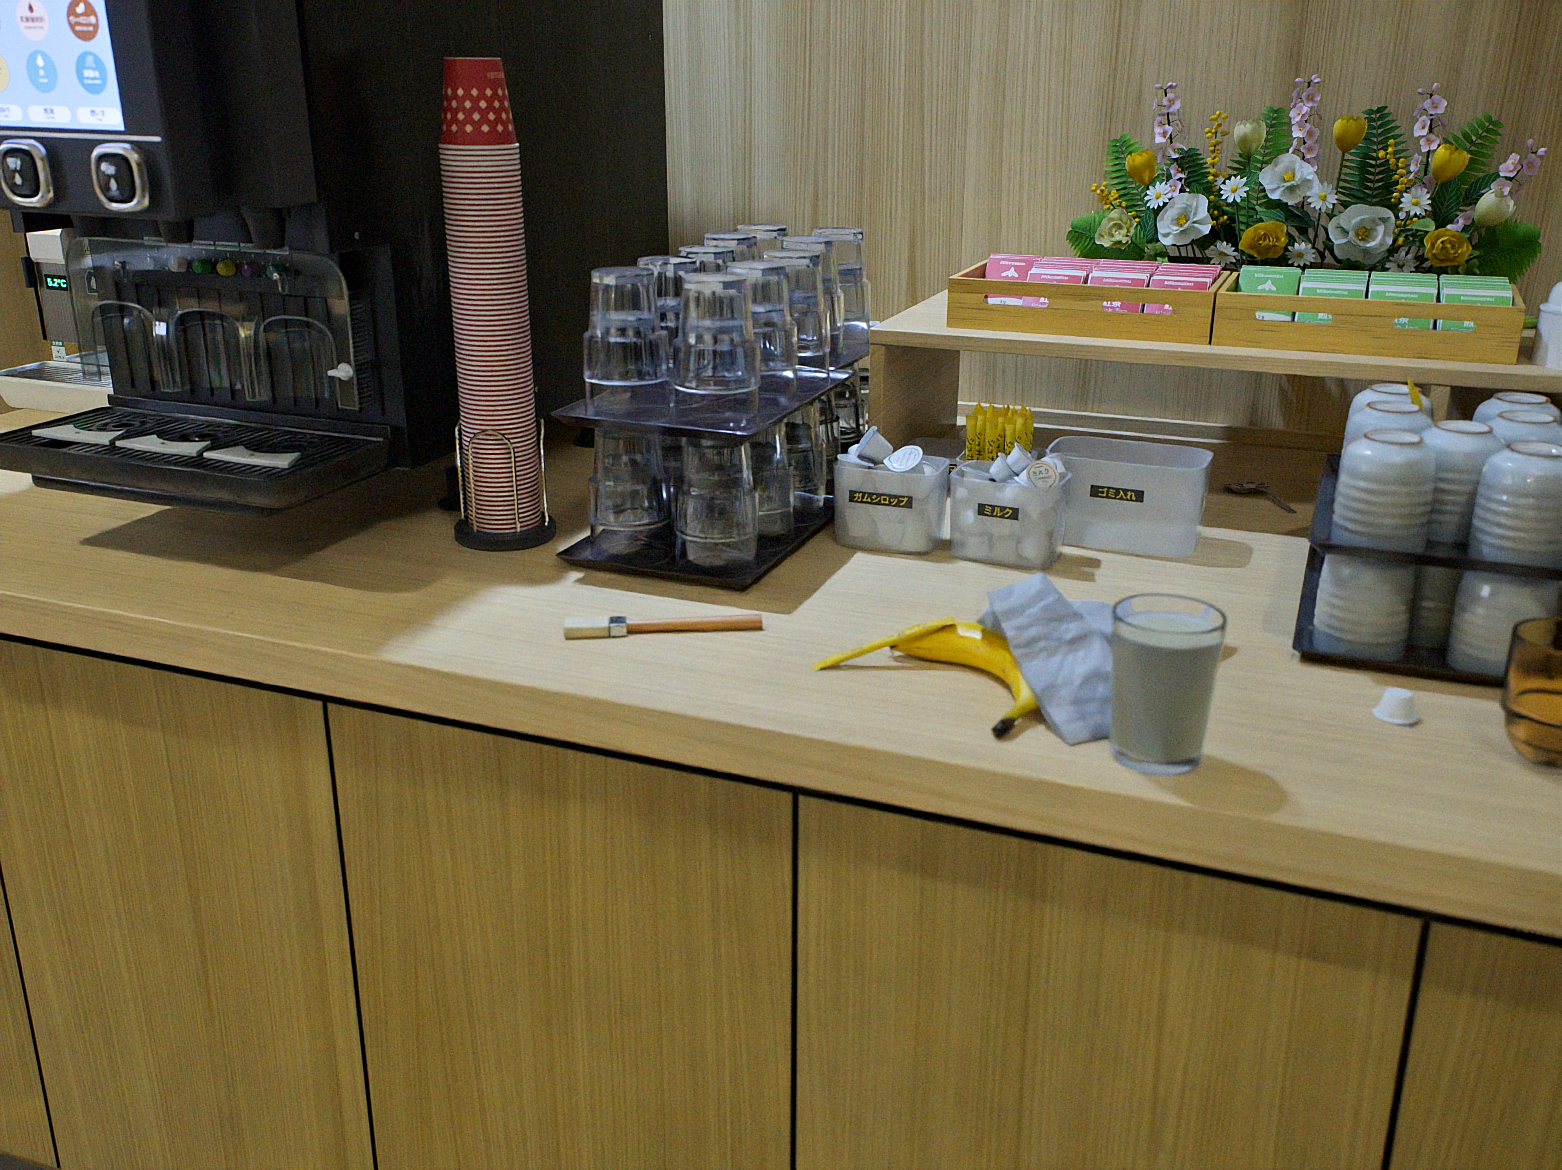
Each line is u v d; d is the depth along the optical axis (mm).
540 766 1227
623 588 1378
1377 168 1749
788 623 1294
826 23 1944
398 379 1463
